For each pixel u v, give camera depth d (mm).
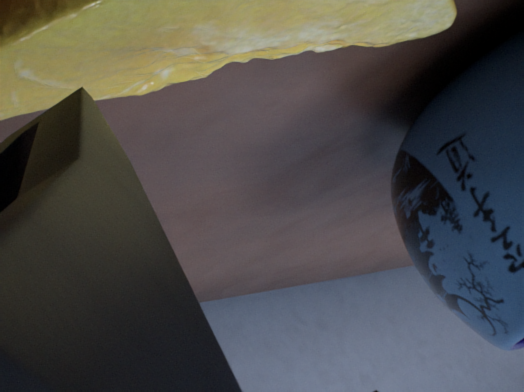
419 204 254
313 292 440
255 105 230
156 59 160
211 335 61
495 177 233
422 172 251
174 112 216
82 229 52
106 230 57
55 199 52
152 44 152
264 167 269
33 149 87
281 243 342
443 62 253
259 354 401
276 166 272
